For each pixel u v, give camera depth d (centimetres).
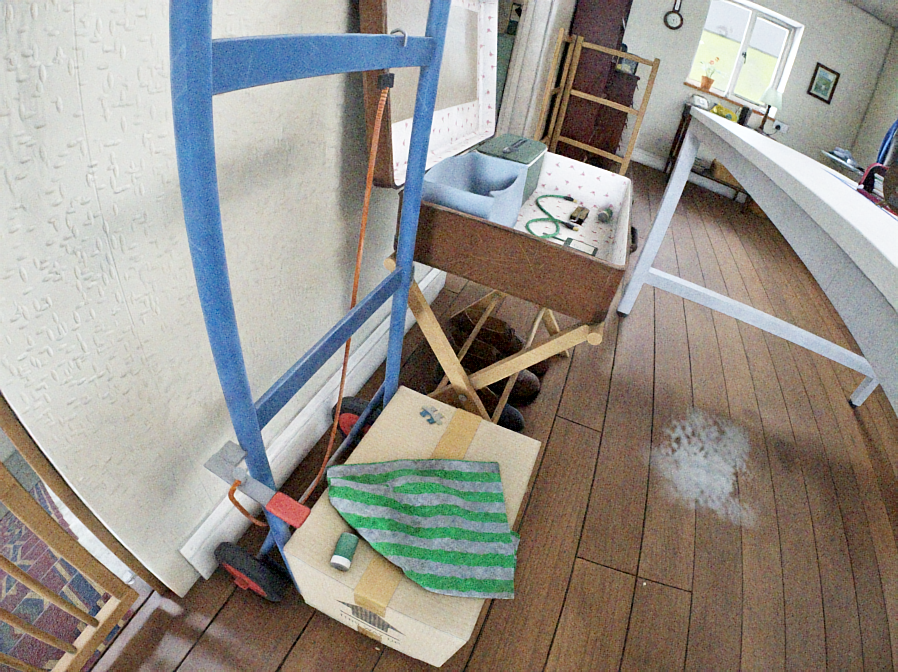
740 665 65.3
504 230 65.6
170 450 54.3
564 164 109.5
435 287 150.3
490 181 89.7
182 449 56.9
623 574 83.7
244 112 46.9
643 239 237.1
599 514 96.1
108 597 58.8
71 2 21.2
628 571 84.4
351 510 57.3
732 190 379.5
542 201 109.2
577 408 123.6
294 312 76.1
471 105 103.6
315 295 81.1
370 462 67.3
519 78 182.8
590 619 74.9
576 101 238.5
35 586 36.0
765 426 128.0
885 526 94.6
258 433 39.4
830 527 95.2
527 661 67.1
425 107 49.1
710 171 358.8
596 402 126.7
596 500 99.2
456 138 99.5
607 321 162.4
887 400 153.1
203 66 19.3
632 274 157.3
